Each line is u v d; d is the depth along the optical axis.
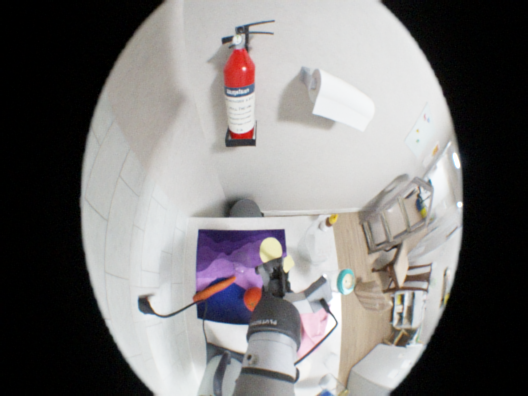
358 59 0.237
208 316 0.288
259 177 0.855
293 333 0.103
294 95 0.419
